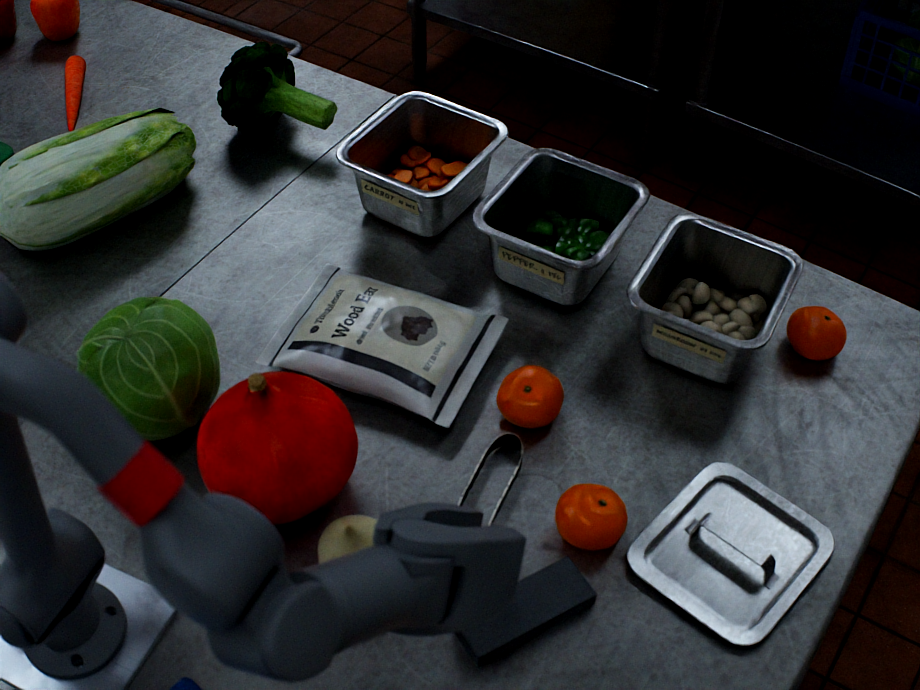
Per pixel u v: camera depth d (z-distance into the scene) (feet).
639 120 10.061
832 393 4.041
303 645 2.364
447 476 3.776
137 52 5.475
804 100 8.975
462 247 4.517
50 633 3.006
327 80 5.289
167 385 3.589
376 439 3.873
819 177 9.596
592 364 4.116
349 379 3.908
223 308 4.275
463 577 2.826
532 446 3.864
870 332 4.250
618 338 4.203
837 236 9.083
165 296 4.315
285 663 2.330
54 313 4.249
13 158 4.268
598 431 3.912
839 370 4.116
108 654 3.230
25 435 3.849
